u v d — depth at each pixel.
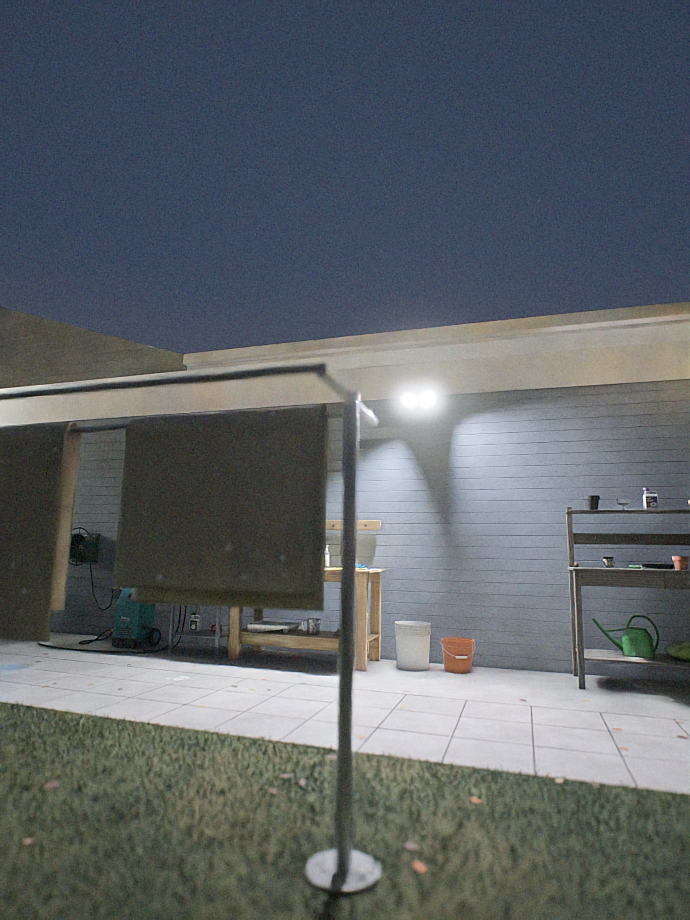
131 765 2.360
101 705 3.291
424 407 5.282
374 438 5.386
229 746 2.659
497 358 5.123
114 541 6.125
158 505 2.273
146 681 3.936
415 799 2.116
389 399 5.404
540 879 1.563
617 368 4.783
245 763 2.446
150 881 1.499
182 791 2.122
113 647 5.290
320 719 3.123
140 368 5.911
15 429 2.611
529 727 3.045
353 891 1.508
